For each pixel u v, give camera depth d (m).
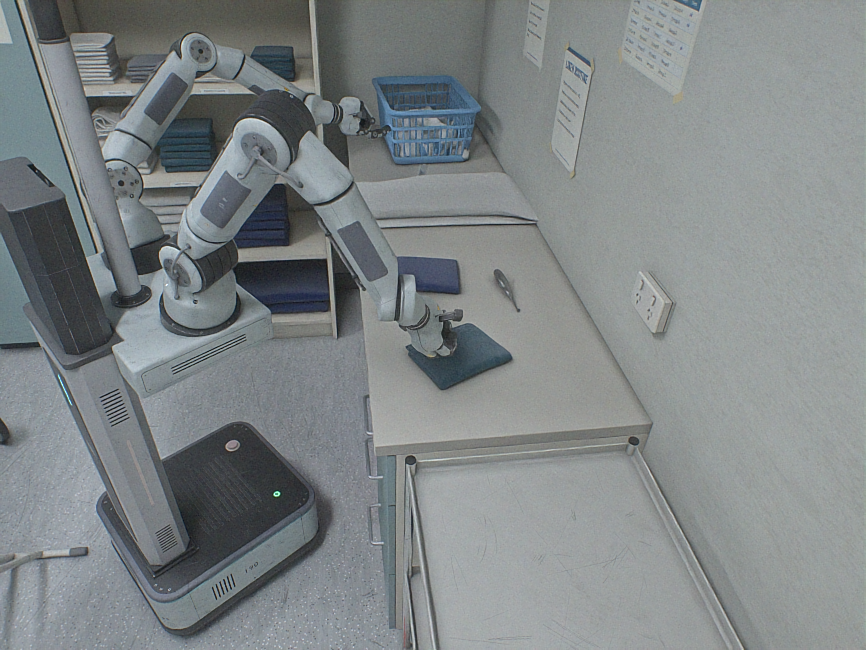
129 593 1.885
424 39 2.581
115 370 1.287
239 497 1.879
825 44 0.783
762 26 0.899
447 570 1.027
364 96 2.692
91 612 1.831
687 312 1.154
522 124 2.118
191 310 1.229
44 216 1.062
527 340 1.525
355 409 2.568
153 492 1.521
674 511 1.240
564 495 1.160
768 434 0.942
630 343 1.398
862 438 0.763
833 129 0.781
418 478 1.181
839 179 0.777
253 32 2.469
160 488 1.532
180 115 2.627
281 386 2.664
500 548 1.064
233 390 2.633
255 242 2.656
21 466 2.262
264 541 1.787
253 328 1.355
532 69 1.975
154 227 1.484
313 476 2.279
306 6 2.438
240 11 2.416
